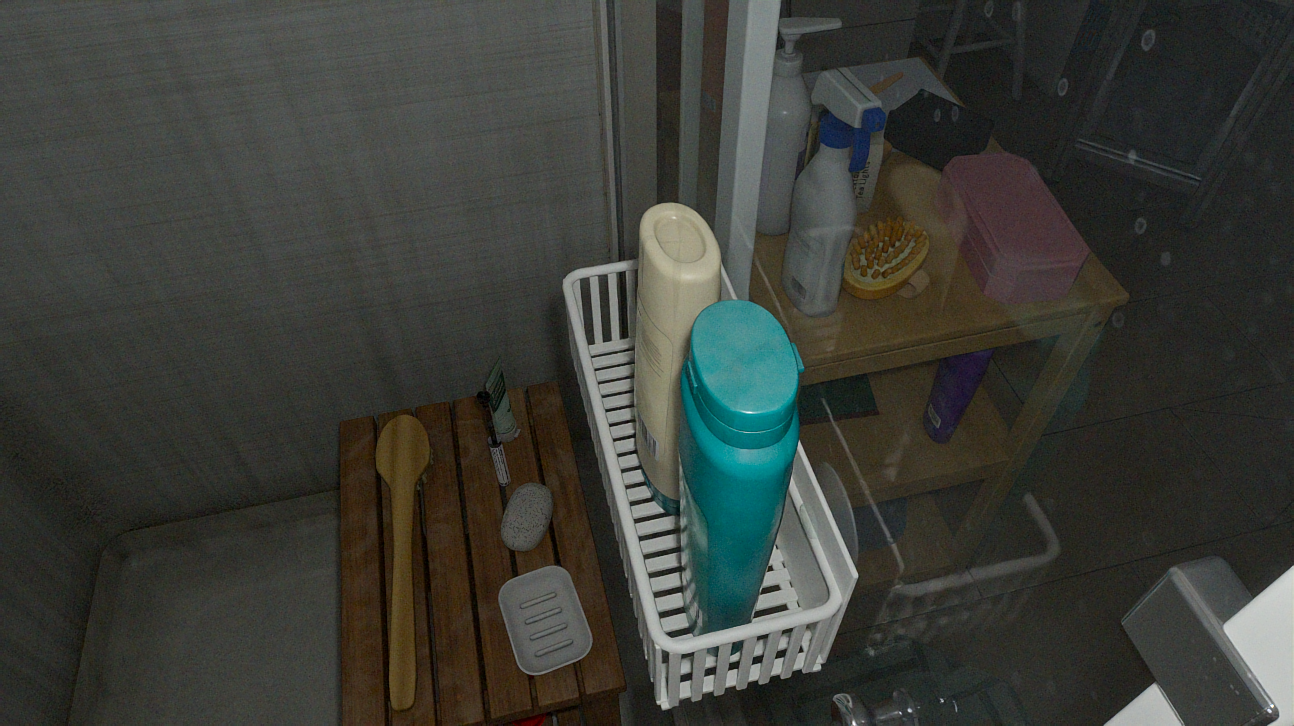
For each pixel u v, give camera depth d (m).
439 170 1.098
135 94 0.934
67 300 1.108
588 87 1.061
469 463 1.157
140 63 0.911
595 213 1.212
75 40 0.879
